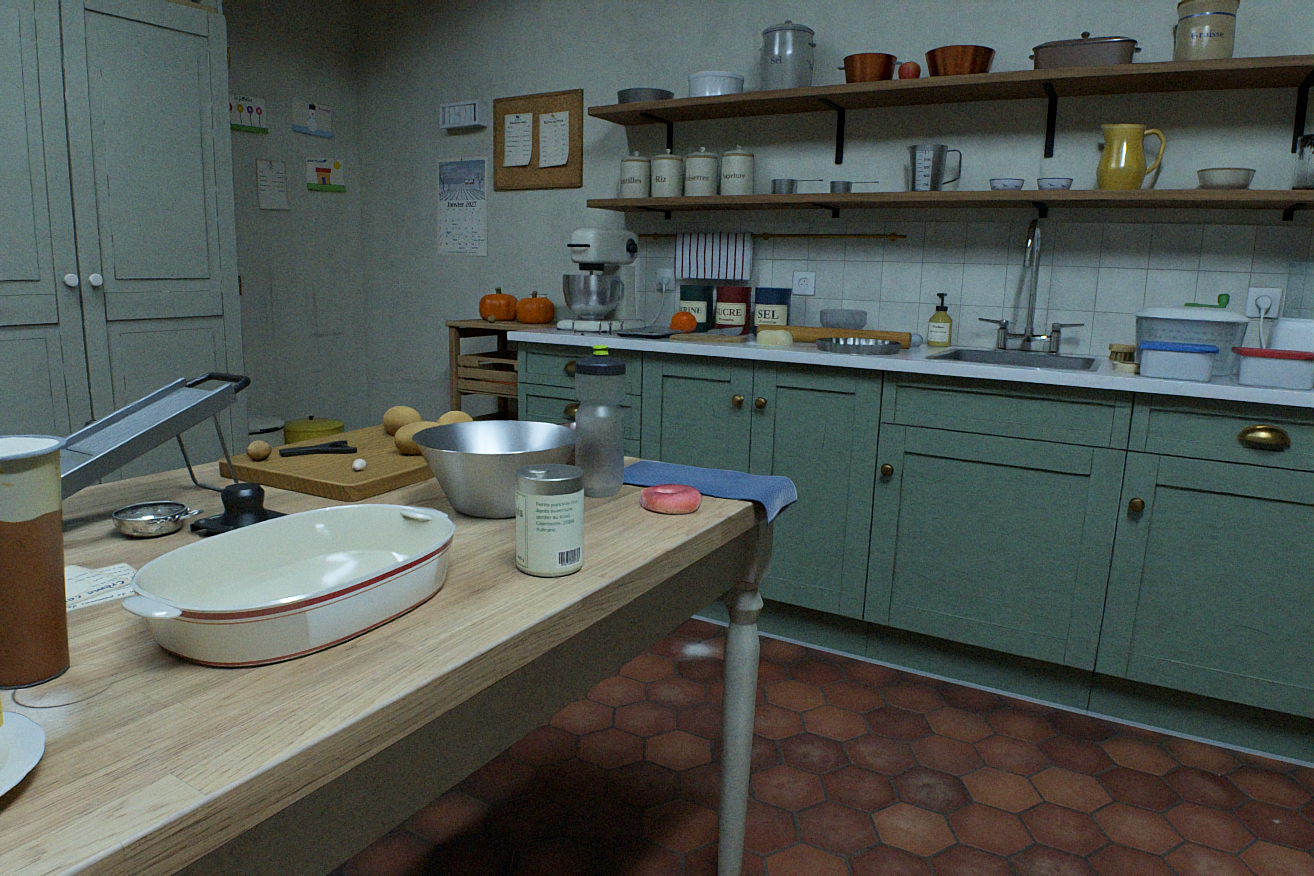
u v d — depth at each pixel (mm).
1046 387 1995
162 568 748
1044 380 1960
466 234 3606
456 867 1532
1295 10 2047
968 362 2111
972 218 2553
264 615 656
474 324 3183
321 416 3882
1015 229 2490
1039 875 1532
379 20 3679
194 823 494
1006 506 2095
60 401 2453
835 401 2285
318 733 579
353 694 635
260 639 662
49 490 613
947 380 2114
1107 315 2398
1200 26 2034
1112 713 2089
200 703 612
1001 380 2046
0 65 2188
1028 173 2450
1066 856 1584
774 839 1635
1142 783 1822
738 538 1278
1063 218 2422
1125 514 1947
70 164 2384
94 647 693
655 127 3062
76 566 868
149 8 2512
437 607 805
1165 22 2204
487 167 3489
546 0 3214
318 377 3841
